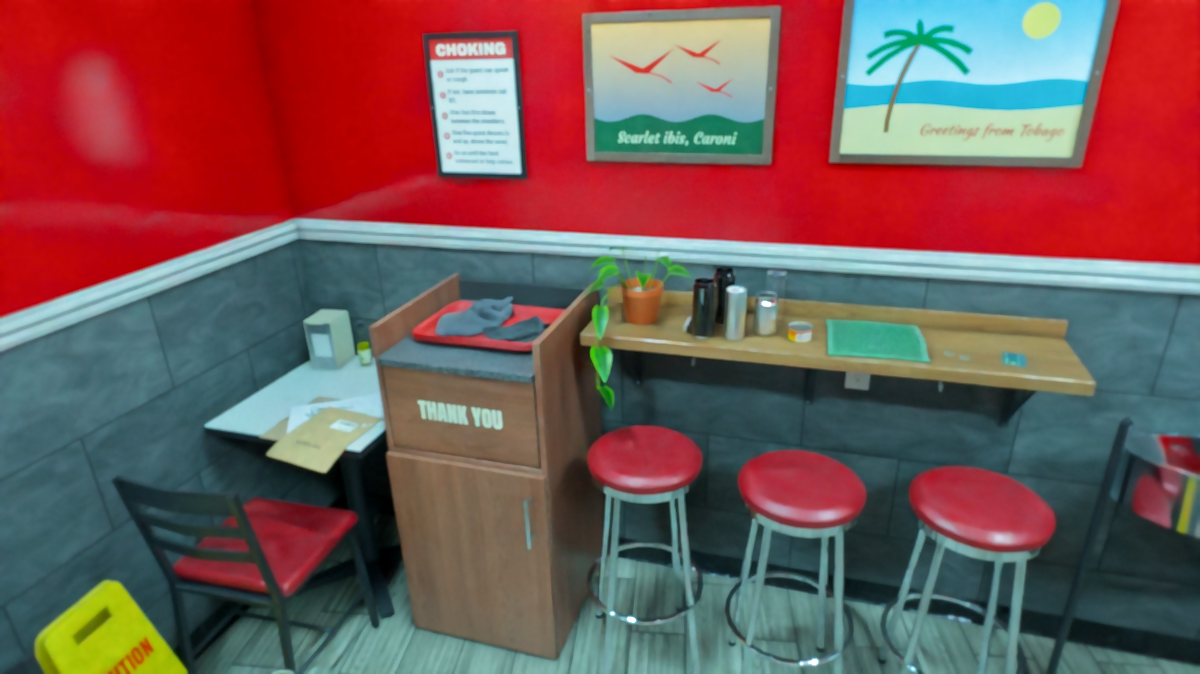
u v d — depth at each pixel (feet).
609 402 6.720
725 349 6.446
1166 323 6.182
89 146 6.087
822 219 6.714
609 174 7.168
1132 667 7.231
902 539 7.739
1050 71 5.723
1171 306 6.121
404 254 8.266
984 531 5.513
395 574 8.797
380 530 9.605
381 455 9.601
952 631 7.726
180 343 7.149
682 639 7.725
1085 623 7.454
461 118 7.387
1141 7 5.421
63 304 5.921
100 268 6.279
